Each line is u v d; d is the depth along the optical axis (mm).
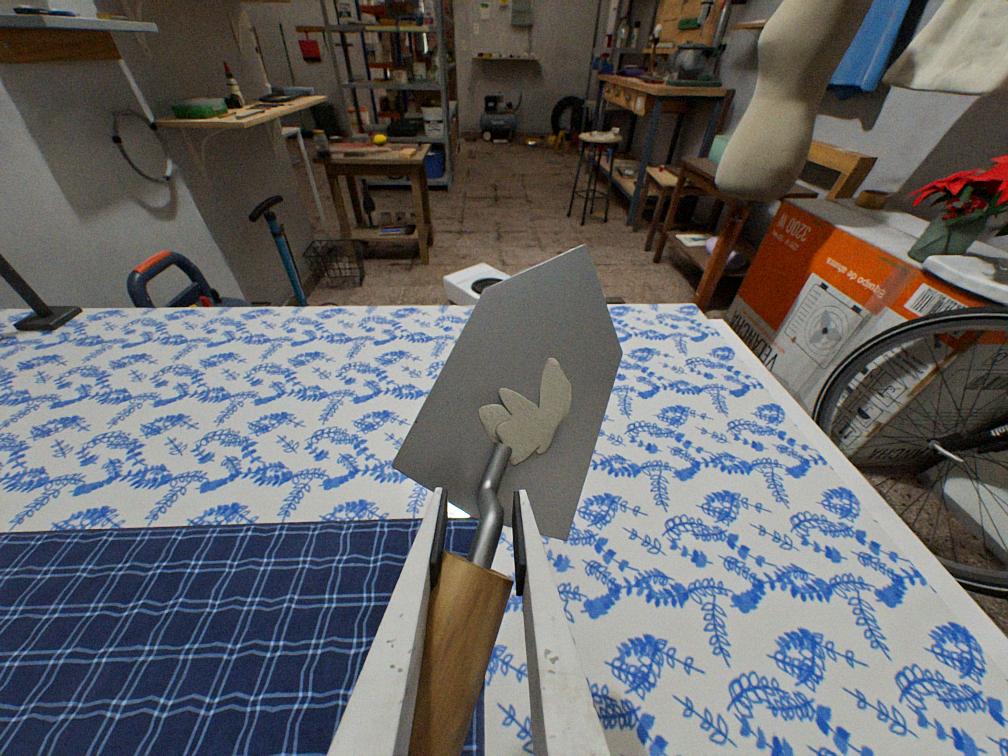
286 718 263
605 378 204
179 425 465
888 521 384
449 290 2045
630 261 2566
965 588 903
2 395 500
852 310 1262
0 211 798
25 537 357
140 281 960
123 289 1066
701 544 361
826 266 1358
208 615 310
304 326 631
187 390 512
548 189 3854
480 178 4142
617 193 3774
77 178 949
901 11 1375
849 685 282
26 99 844
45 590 323
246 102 1534
